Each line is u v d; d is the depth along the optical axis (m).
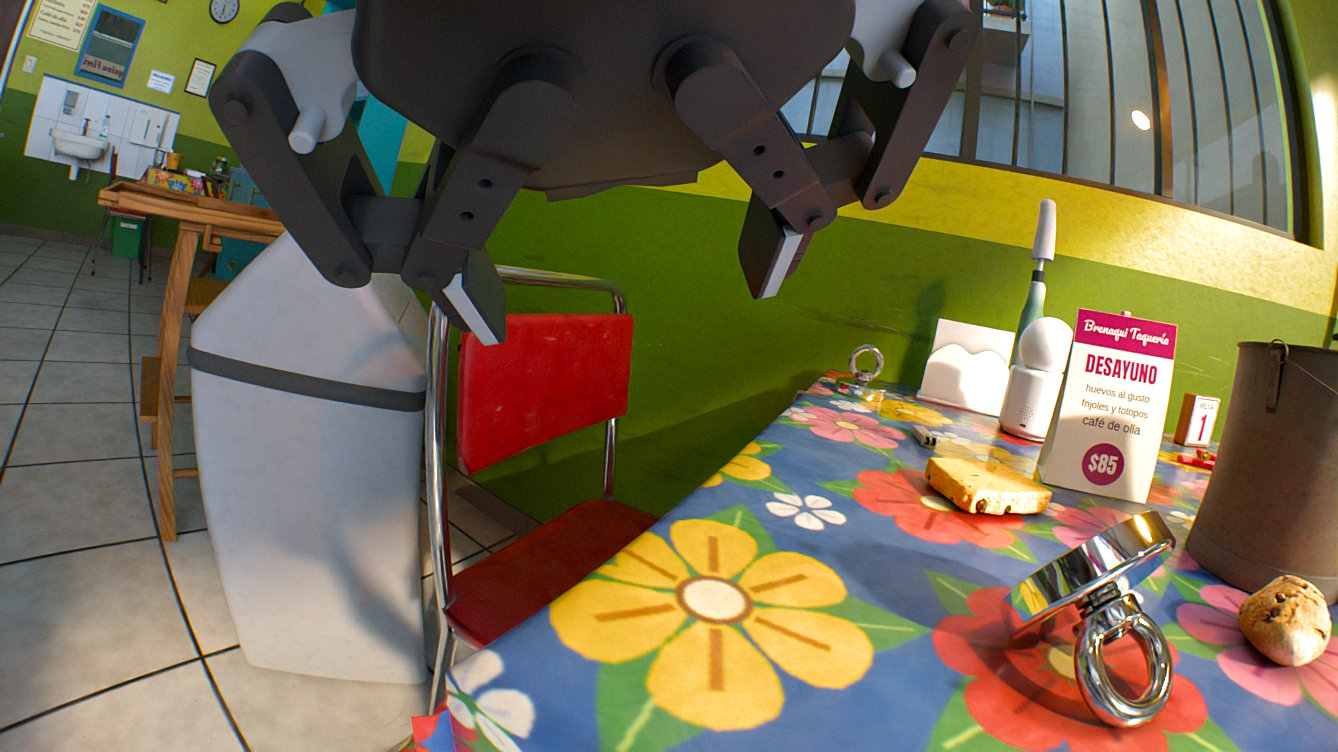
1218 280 0.630
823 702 0.102
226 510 0.372
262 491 0.411
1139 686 0.082
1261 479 0.135
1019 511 0.254
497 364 0.447
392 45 0.052
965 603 0.159
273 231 0.755
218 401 0.382
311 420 0.462
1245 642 0.078
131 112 1.653
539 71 0.058
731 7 0.064
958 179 0.865
